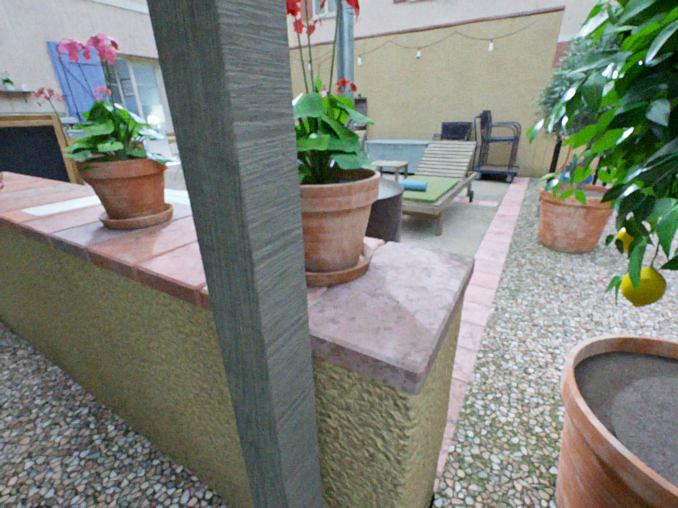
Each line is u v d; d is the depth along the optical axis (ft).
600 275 7.189
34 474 3.420
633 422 2.313
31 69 17.682
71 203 3.778
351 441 1.701
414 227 10.440
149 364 2.848
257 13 0.733
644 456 2.088
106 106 2.657
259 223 0.865
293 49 21.970
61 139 8.243
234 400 1.217
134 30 21.553
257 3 0.728
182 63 0.746
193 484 3.292
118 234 2.749
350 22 3.540
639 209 1.438
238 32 0.700
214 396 2.387
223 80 0.702
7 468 3.485
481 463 3.425
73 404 4.248
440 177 12.013
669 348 2.870
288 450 1.228
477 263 7.893
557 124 7.808
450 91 18.055
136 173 2.700
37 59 17.811
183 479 3.340
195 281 1.940
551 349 5.019
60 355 4.459
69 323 3.667
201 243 0.963
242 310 0.977
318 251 1.783
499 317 5.820
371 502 1.815
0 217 3.375
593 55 1.789
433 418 1.955
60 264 3.105
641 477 1.880
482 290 6.713
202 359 2.255
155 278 2.076
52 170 8.771
